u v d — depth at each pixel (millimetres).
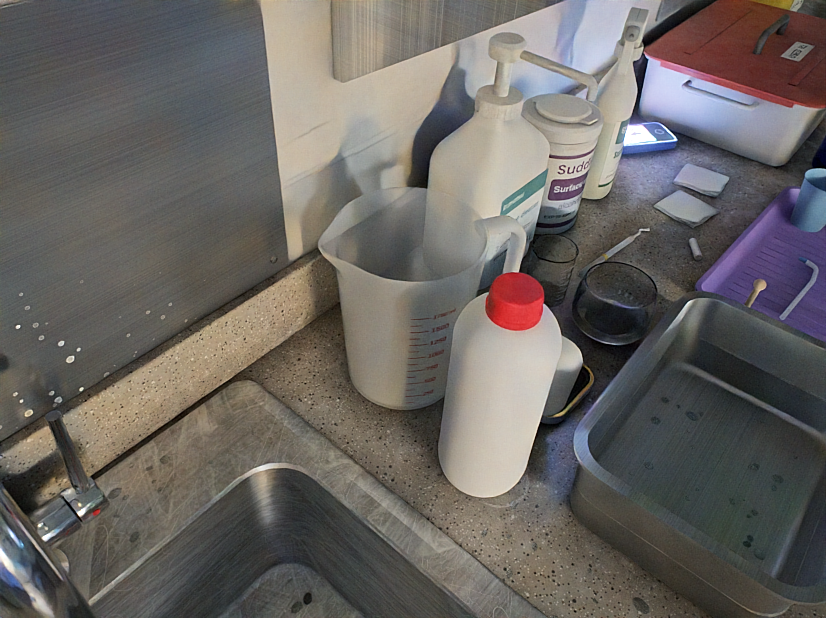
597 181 962
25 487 554
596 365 742
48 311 504
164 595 597
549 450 655
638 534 542
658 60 1091
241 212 611
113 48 445
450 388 539
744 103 1051
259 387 690
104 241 512
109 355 571
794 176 1065
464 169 719
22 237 460
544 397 523
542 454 651
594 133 821
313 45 587
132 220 522
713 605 530
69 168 462
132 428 619
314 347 740
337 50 602
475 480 581
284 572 723
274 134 596
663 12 349
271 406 673
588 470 524
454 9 496
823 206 909
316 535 679
